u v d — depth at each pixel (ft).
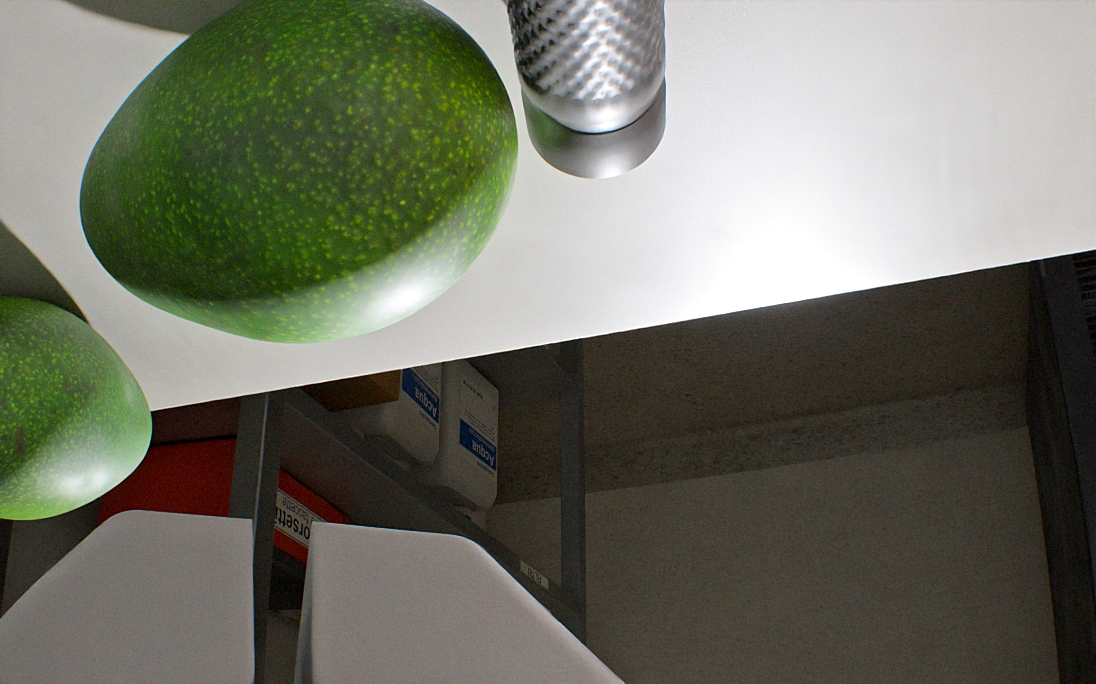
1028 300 7.011
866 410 8.461
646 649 8.325
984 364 7.824
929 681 7.454
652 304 1.158
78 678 0.251
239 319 0.717
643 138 0.779
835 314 7.204
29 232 1.037
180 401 1.373
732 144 0.925
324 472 4.512
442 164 0.672
